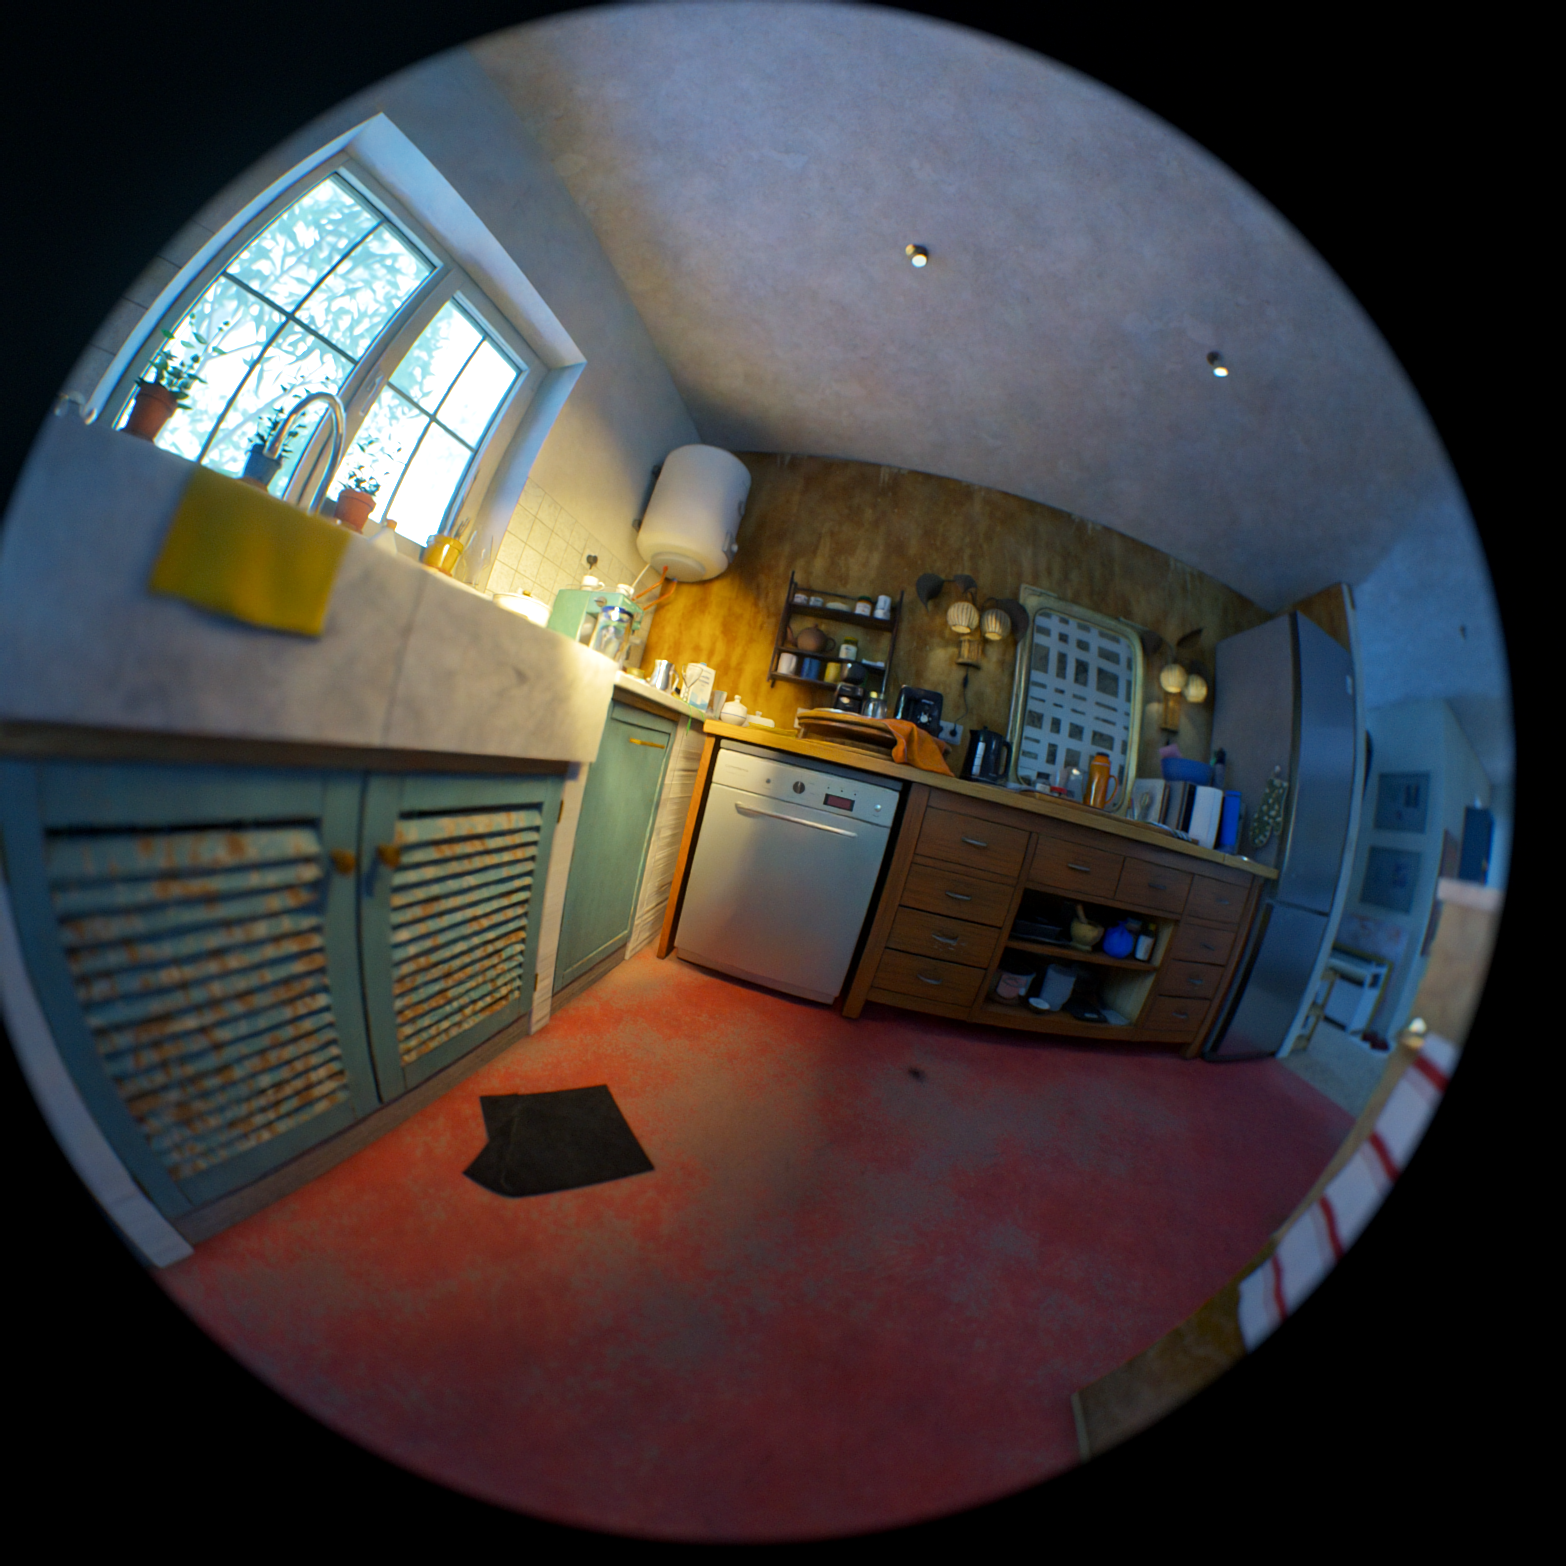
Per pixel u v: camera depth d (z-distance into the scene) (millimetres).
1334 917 698
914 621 1879
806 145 363
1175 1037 988
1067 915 1459
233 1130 171
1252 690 1142
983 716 1800
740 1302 337
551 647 664
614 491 1545
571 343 991
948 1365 183
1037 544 1729
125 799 126
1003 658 1779
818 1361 227
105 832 220
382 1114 438
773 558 2039
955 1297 318
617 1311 286
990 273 658
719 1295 346
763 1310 324
